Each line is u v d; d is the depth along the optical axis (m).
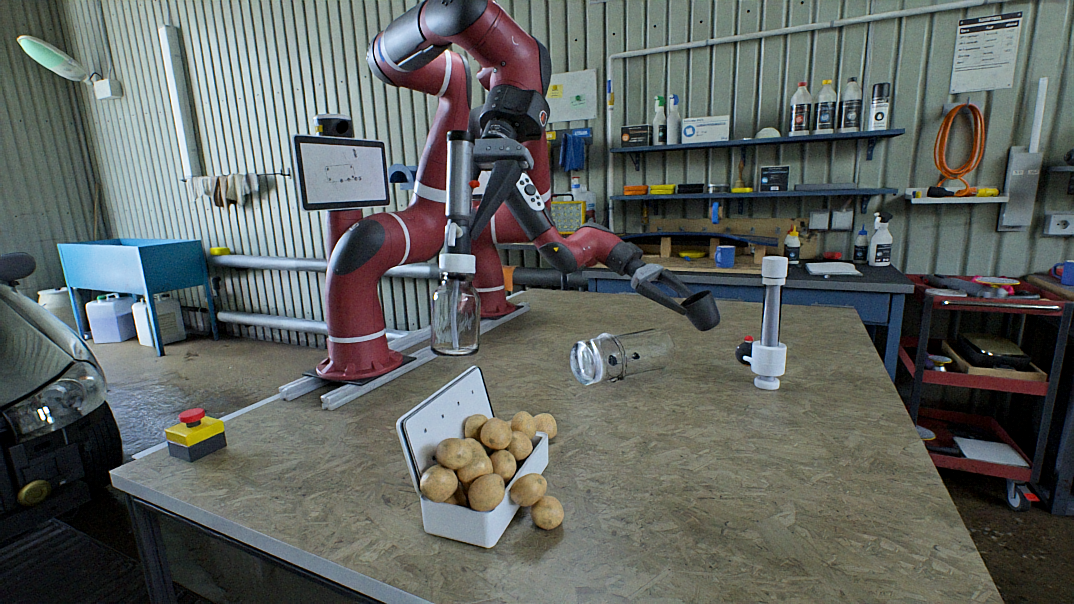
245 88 4.128
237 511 0.768
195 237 4.864
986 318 2.340
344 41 3.609
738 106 2.593
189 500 0.801
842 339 1.472
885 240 2.292
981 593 0.570
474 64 3.190
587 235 1.355
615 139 2.902
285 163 4.107
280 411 1.119
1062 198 2.135
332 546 0.684
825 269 2.223
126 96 4.871
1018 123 2.154
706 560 0.635
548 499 0.705
